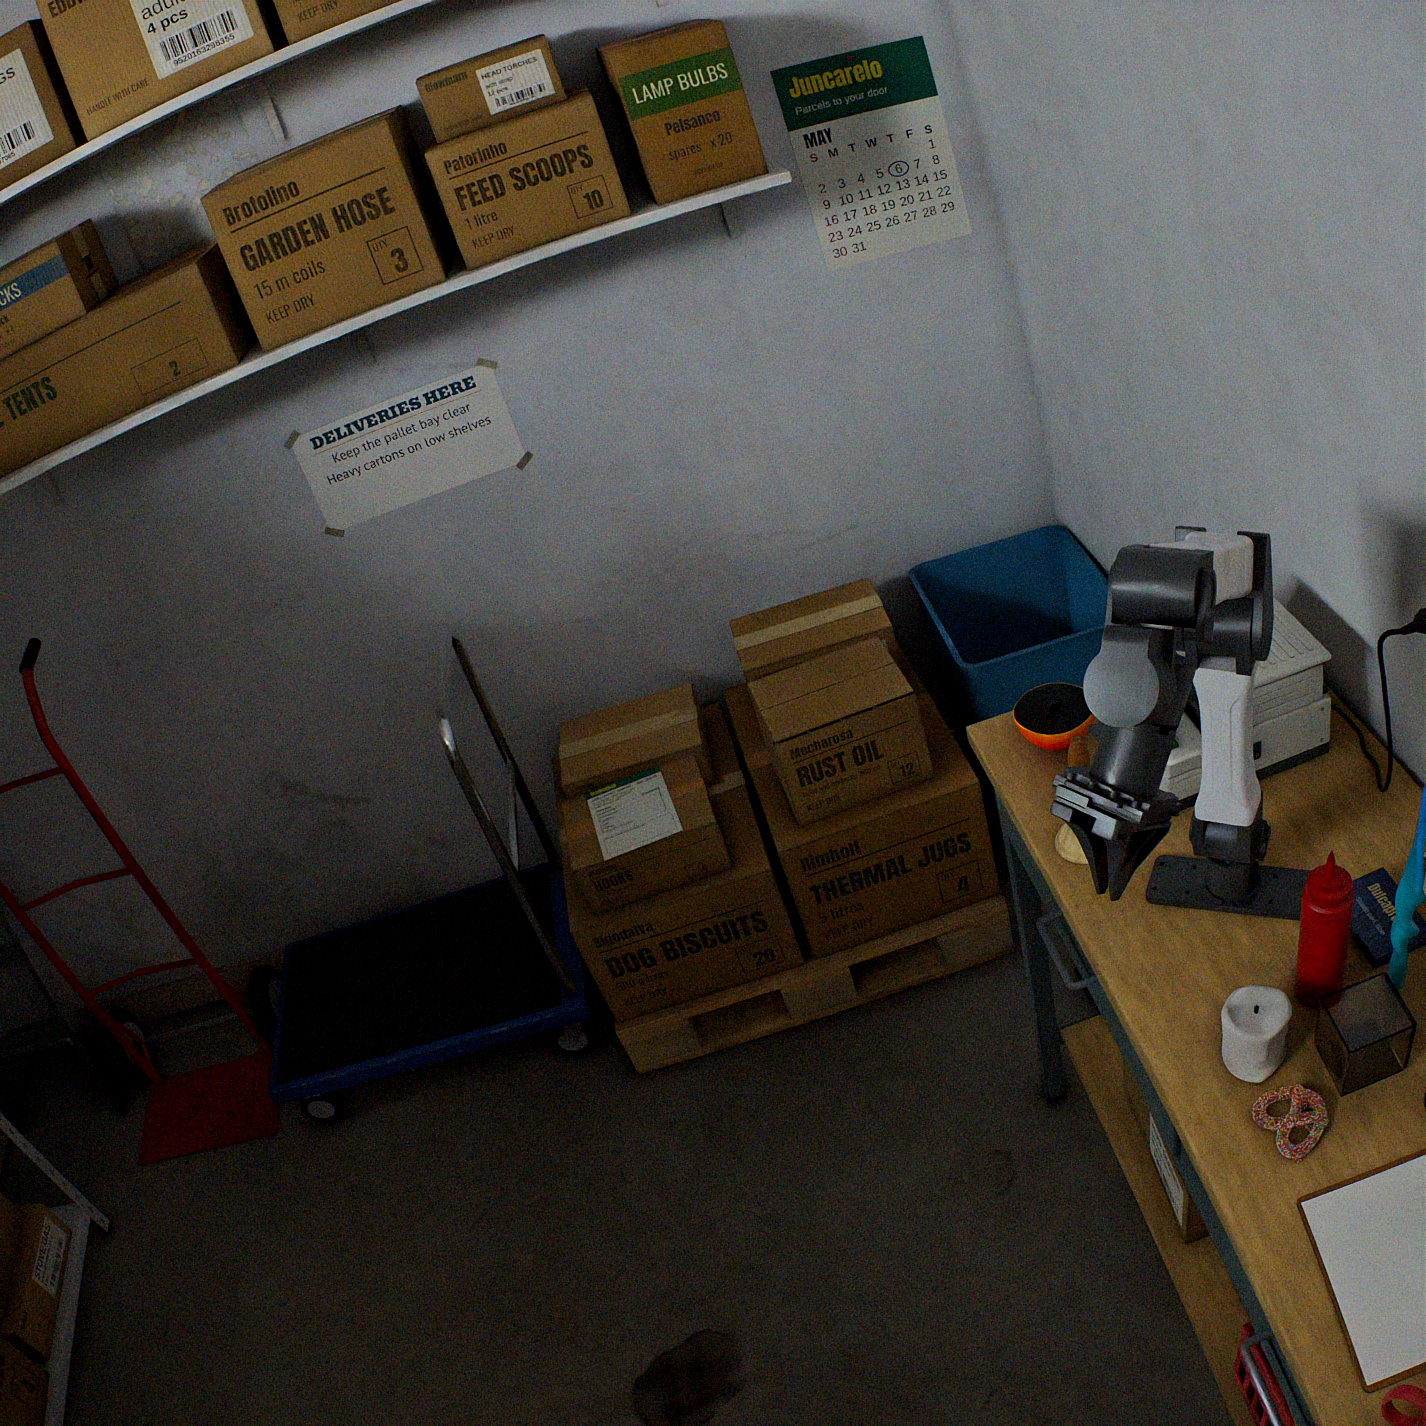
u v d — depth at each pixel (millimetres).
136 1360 2150
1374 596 1373
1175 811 940
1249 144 1244
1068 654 2307
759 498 2529
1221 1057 1174
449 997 2580
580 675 2691
